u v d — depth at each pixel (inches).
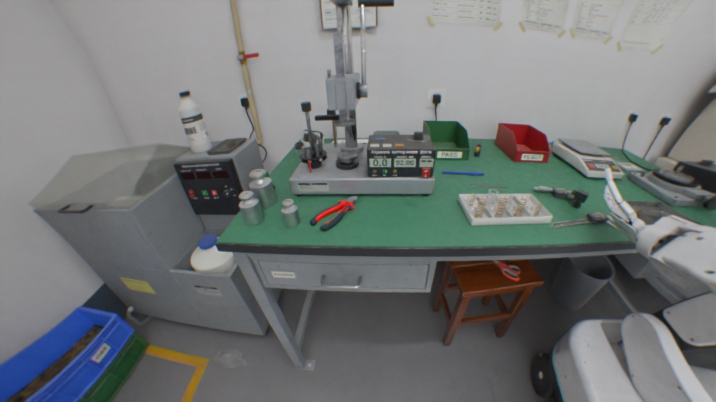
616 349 29.65
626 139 40.92
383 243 20.91
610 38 31.21
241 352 41.68
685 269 10.72
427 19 33.65
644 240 14.42
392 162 24.93
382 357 41.25
